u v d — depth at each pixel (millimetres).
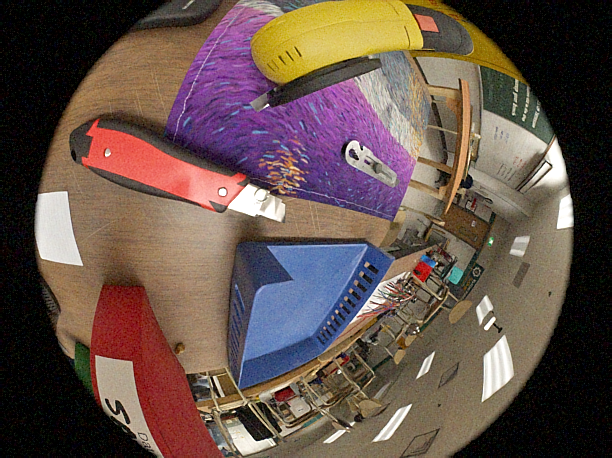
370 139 174
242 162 113
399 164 241
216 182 88
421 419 851
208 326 174
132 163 52
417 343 4372
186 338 159
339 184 183
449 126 1670
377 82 132
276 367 296
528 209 1014
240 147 106
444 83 885
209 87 68
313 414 792
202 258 131
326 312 363
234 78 73
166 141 61
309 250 205
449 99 529
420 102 195
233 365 201
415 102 187
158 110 56
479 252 3144
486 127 944
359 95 132
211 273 143
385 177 223
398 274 788
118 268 78
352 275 323
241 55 63
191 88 61
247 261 122
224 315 181
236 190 97
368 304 672
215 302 163
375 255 287
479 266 3092
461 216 3787
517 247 1445
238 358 157
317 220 192
